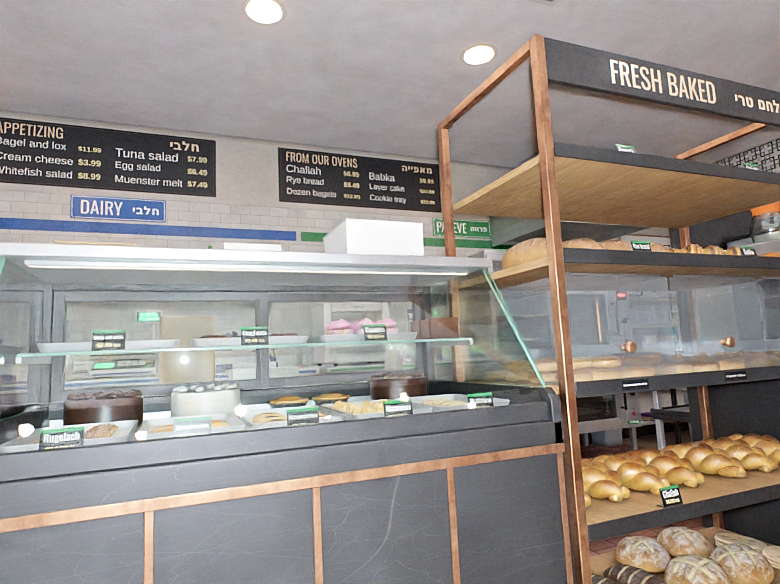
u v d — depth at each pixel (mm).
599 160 1466
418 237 1650
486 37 2961
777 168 4691
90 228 3641
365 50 3032
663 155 4970
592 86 1504
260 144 4193
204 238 3926
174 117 3745
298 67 3177
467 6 2687
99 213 3670
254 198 4118
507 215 2033
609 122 4173
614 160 1488
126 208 3740
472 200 1810
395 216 4562
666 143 4672
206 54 2998
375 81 3381
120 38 2816
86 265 1235
